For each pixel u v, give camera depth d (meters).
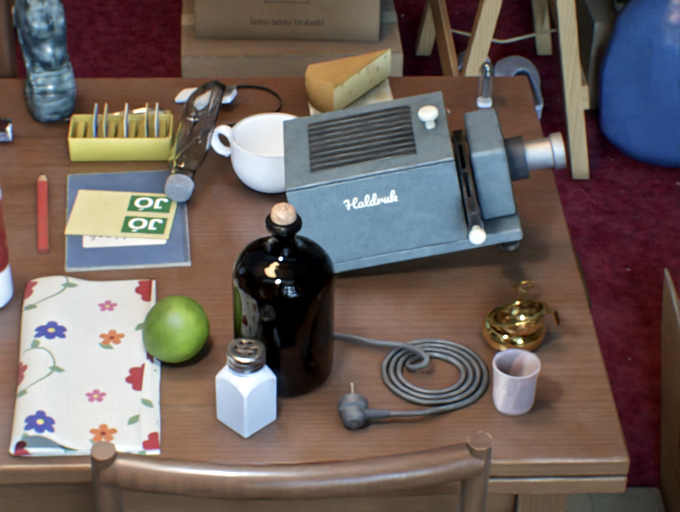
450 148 1.906
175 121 2.280
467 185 1.961
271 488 1.555
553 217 2.108
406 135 1.942
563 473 1.758
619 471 1.759
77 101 2.319
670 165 3.615
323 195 1.912
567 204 3.507
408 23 4.142
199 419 1.789
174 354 1.831
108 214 2.088
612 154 3.668
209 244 2.049
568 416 1.803
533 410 1.810
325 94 2.270
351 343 1.898
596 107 3.817
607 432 1.783
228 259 2.025
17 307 1.942
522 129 2.278
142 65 3.952
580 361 1.878
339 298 1.965
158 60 3.973
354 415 1.766
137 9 4.179
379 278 1.998
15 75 2.394
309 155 1.952
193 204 2.119
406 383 1.834
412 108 1.990
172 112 2.299
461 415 1.801
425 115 1.932
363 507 1.863
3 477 1.731
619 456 1.753
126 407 1.794
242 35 3.445
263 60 3.411
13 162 2.191
